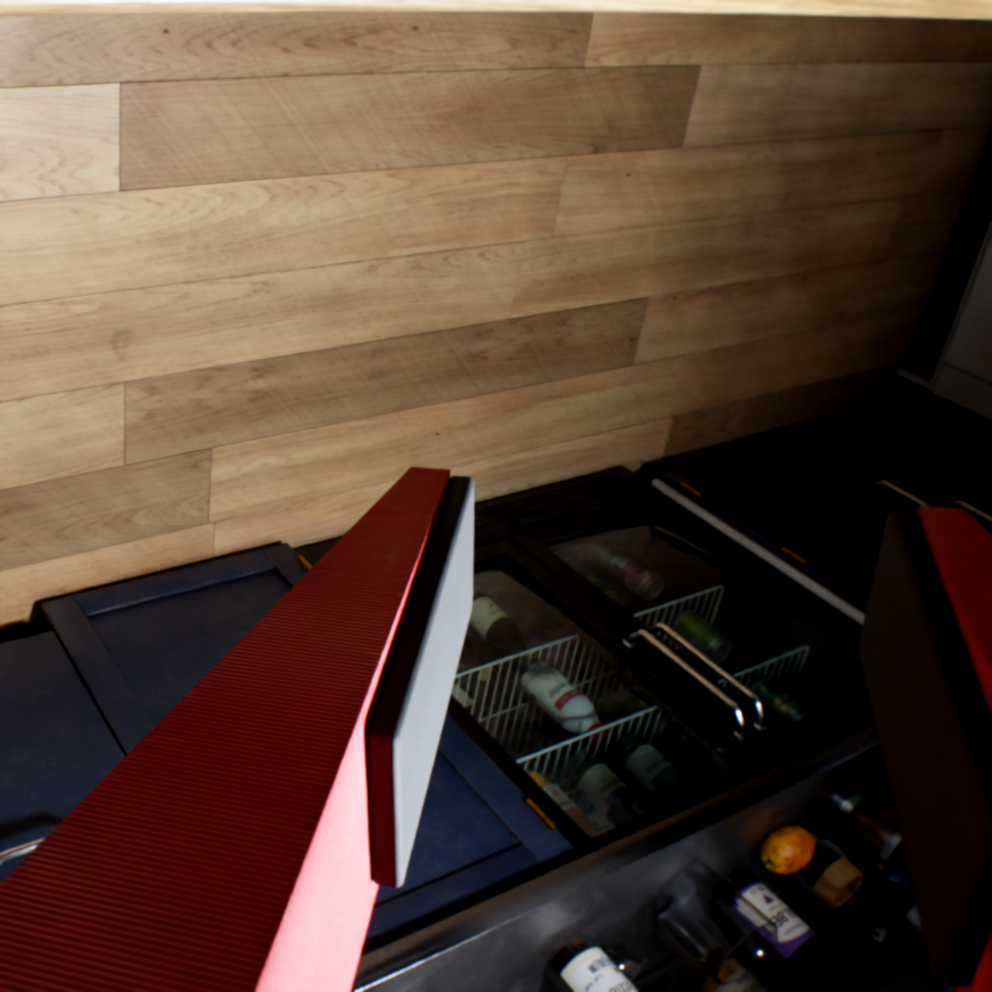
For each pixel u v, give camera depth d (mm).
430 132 1884
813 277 2593
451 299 2086
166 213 1723
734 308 2505
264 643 70
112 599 1956
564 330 2272
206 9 515
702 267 2385
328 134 1792
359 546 81
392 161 1875
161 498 1984
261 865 53
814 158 2392
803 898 1886
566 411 2395
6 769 1589
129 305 1769
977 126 2628
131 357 1817
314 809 56
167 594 1981
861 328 2794
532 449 2401
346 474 2172
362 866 68
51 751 1626
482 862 1493
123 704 1723
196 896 52
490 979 1442
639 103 2076
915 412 2855
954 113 2559
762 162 2318
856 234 2596
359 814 66
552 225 2118
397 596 74
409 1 561
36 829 1497
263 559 2092
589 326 2302
